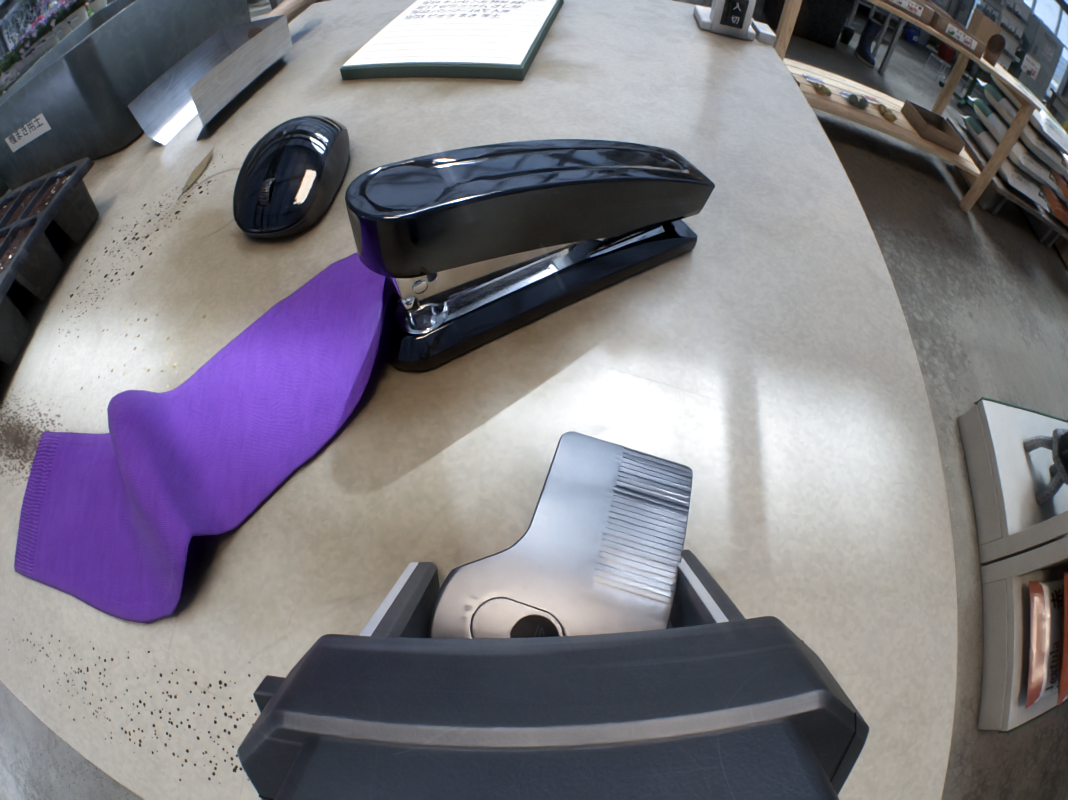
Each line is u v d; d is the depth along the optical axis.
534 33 0.320
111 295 0.223
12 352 0.200
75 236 0.241
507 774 0.055
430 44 0.313
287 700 0.065
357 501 0.171
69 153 0.289
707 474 0.174
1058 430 0.759
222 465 0.174
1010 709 0.599
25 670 0.129
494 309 0.192
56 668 0.133
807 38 2.234
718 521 0.166
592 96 0.291
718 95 0.300
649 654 0.074
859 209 0.247
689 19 0.380
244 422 0.183
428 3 0.367
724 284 0.215
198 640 0.146
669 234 0.213
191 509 0.152
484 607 0.126
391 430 0.183
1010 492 0.833
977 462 0.950
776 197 0.246
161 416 0.174
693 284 0.215
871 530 0.163
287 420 0.183
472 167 0.146
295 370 0.193
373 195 0.133
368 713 0.063
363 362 0.185
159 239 0.241
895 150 1.659
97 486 0.169
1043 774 0.531
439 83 0.302
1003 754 0.627
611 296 0.211
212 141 0.289
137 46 0.257
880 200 1.459
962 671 0.764
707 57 0.333
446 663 0.076
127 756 0.122
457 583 0.128
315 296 0.210
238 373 0.193
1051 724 0.610
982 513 0.902
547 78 0.303
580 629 0.123
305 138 0.219
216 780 0.124
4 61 1.393
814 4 1.983
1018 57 2.080
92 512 0.163
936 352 1.153
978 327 1.205
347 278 0.215
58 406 0.191
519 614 0.125
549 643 0.080
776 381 0.192
